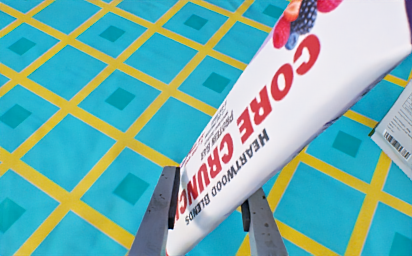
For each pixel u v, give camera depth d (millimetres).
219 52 425
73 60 411
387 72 69
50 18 454
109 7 471
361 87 73
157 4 477
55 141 345
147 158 336
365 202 315
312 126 83
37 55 414
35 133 350
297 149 91
